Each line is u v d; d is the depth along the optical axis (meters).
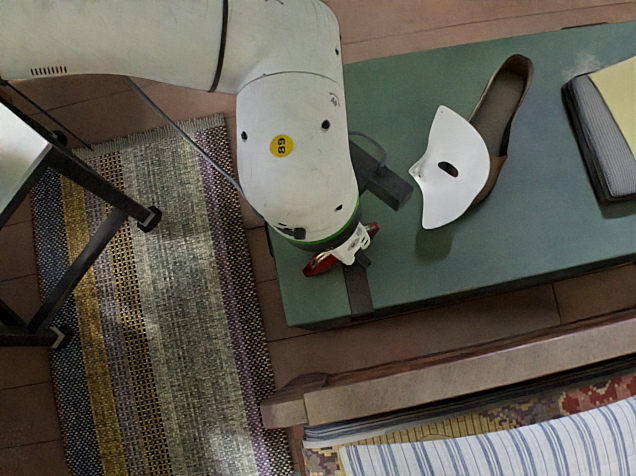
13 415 1.352
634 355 0.859
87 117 1.486
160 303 1.391
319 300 0.894
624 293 1.384
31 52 0.425
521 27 1.514
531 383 0.851
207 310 1.387
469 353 1.049
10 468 1.328
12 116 0.847
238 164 0.494
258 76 0.485
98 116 1.486
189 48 0.467
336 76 0.506
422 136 0.937
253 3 0.479
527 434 0.710
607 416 0.710
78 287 1.401
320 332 1.381
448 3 1.529
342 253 0.678
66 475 1.325
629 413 0.707
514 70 0.906
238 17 0.471
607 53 0.961
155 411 1.352
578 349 0.706
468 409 0.822
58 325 1.385
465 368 0.705
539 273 0.897
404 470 0.689
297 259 0.905
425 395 0.700
